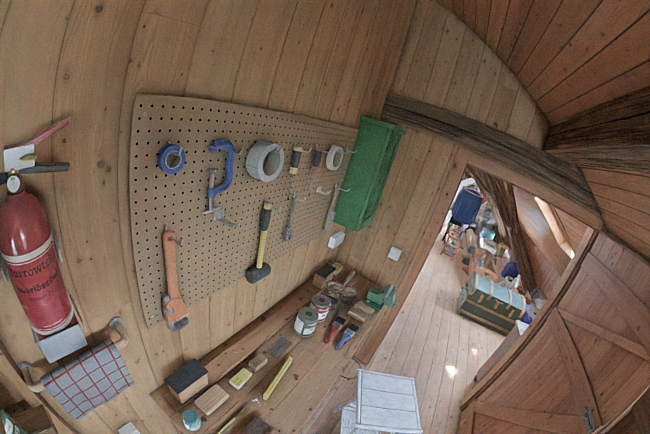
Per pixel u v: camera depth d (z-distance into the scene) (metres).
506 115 1.255
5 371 0.162
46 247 0.237
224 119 0.579
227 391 0.823
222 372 0.874
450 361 2.382
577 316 0.998
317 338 1.230
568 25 0.437
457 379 2.153
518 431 0.917
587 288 1.007
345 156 1.318
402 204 1.698
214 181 0.641
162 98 0.410
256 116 0.670
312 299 1.327
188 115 0.485
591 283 0.984
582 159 0.828
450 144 1.464
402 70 1.474
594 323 0.818
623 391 0.404
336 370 1.074
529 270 4.032
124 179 0.428
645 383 0.309
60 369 0.296
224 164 0.647
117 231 0.452
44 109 0.218
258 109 0.663
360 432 1.395
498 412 1.227
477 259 4.394
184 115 0.476
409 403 1.240
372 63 1.168
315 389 0.953
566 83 0.704
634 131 0.349
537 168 1.204
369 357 2.103
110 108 0.338
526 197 3.469
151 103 0.394
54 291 0.256
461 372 2.250
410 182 1.639
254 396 0.843
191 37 0.408
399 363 2.246
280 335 1.180
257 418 0.747
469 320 3.164
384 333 1.975
